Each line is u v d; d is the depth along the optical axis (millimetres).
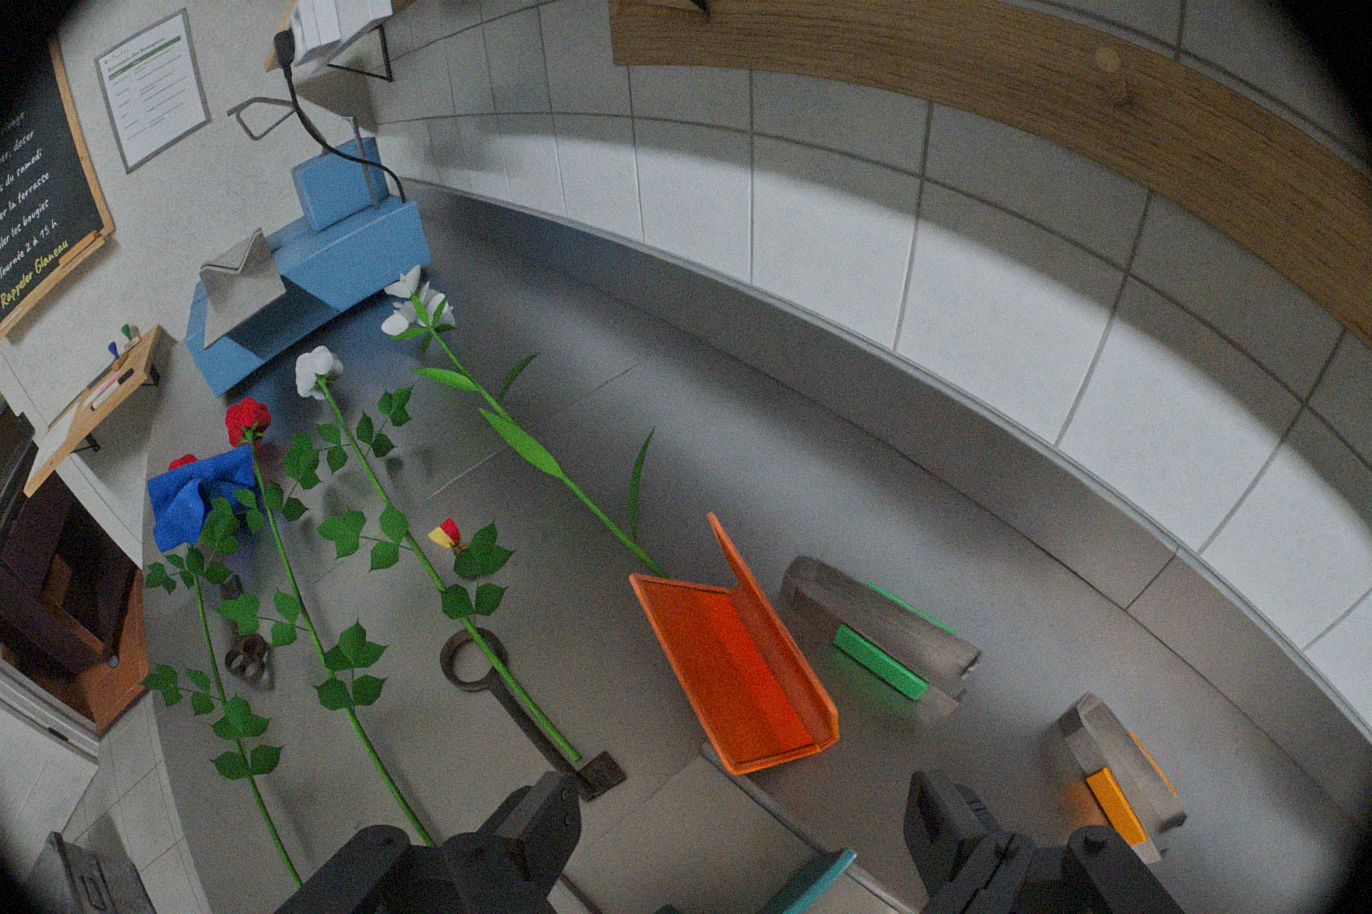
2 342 404
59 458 504
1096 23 137
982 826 81
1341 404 121
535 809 102
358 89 853
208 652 308
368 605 371
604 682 332
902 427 429
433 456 475
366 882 63
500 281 699
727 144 396
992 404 360
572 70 452
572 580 383
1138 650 299
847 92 290
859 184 337
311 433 516
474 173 740
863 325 416
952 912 52
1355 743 120
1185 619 272
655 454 460
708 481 437
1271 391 166
